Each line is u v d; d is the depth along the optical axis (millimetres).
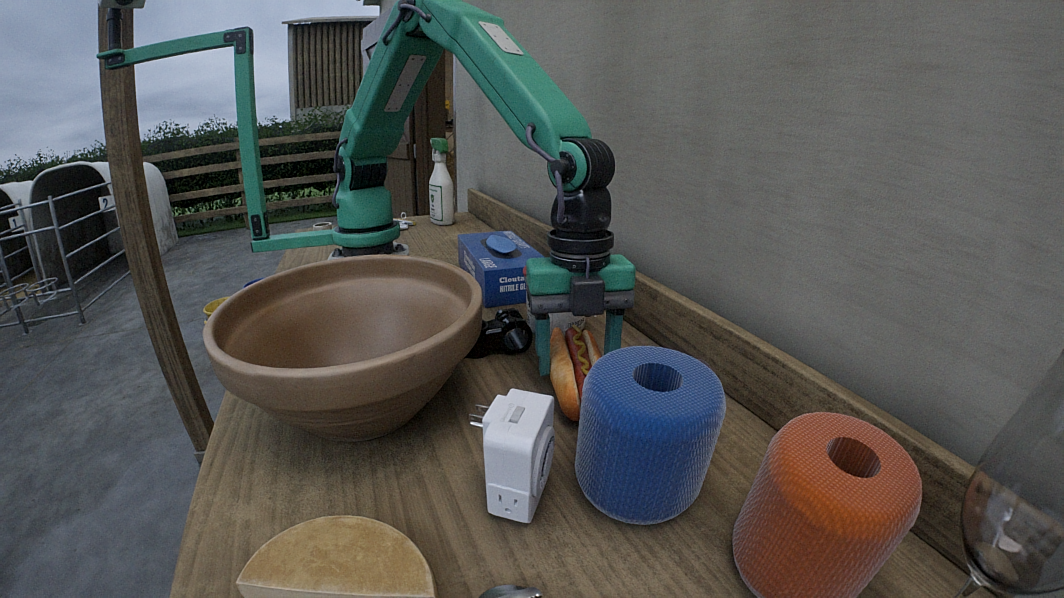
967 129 217
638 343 587
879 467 204
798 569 198
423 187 2671
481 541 288
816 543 189
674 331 545
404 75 563
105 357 1879
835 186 344
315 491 317
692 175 524
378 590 216
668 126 549
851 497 184
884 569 228
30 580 623
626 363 326
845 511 178
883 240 306
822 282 373
